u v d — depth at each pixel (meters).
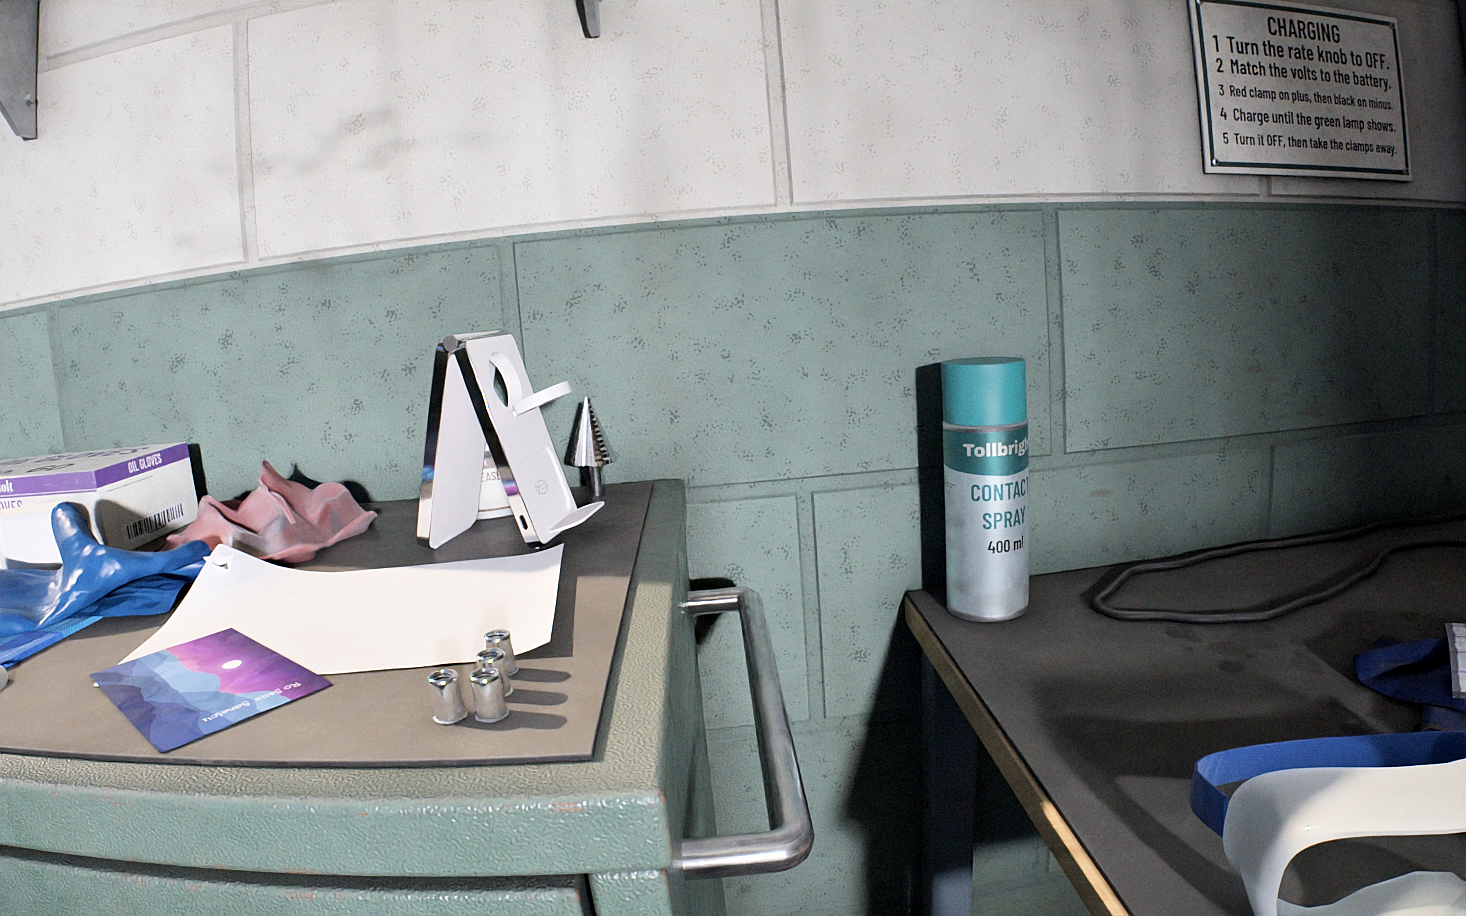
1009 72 0.654
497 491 0.559
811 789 0.742
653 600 0.395
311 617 0.378
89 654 0.330
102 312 0.629
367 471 0.668
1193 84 0.664
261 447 0.659
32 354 0.628
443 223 0.642
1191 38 0.658
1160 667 0.516
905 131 0.656
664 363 0.672
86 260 0.620
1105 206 0.679
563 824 0.231
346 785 0.237
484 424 0.464
